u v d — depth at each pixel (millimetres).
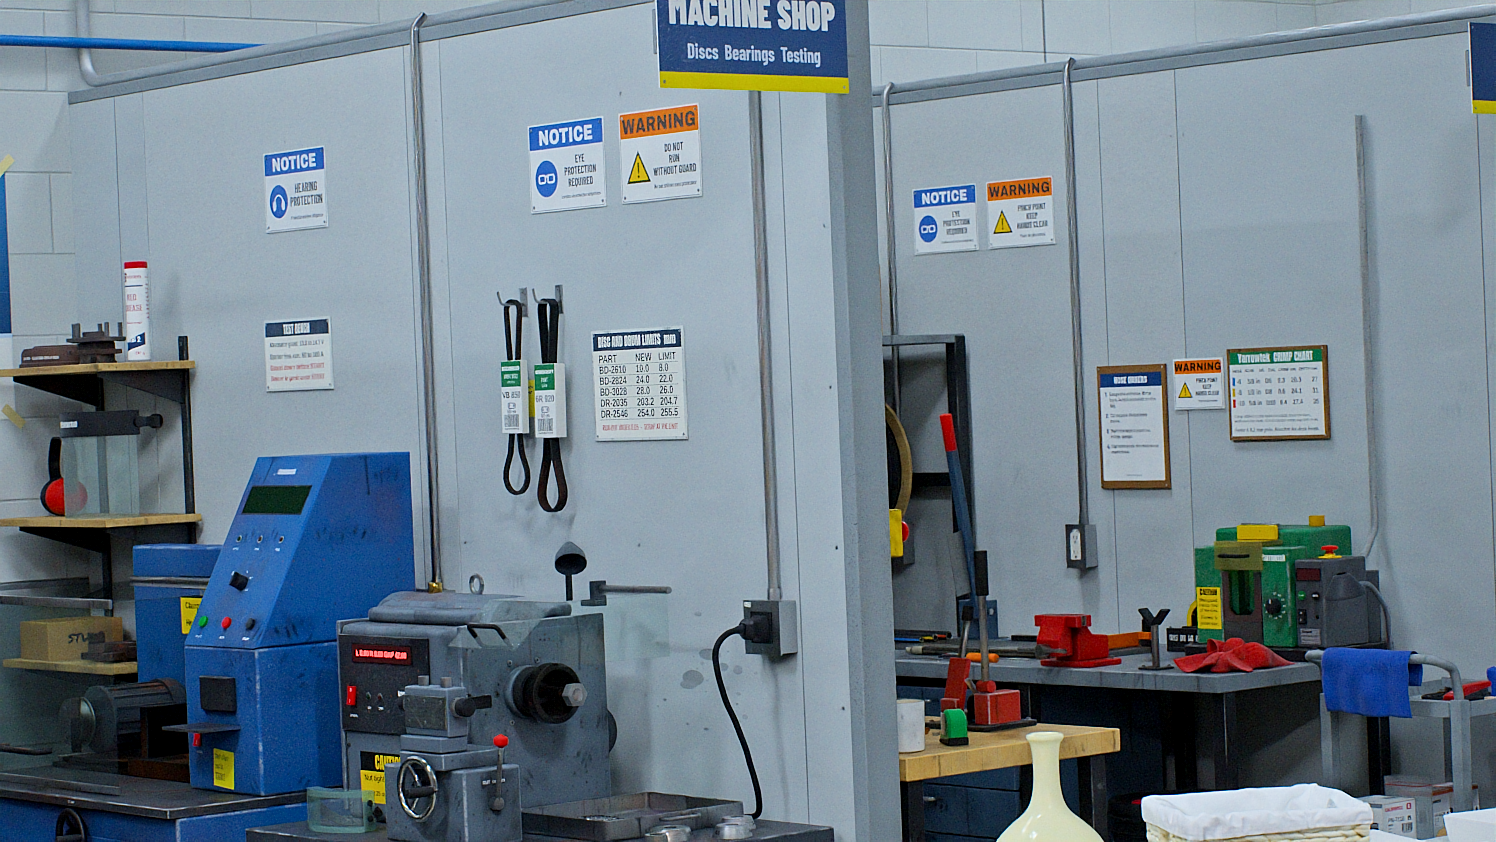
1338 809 4681
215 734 7129
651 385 6886
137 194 8360
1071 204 9152
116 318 8457
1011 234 9349
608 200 6975
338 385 7735
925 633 9176
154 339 8326
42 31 8549
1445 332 8258
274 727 7024
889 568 6498
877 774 6469
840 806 6514
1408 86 8314
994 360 9421
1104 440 9106
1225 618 8444
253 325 7990
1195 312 8861
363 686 6839
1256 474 8726
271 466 7276
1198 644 8509
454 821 6395
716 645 6517
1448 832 5787
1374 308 8419
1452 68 8212
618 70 6934
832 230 6465
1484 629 8204
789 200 6558
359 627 6863
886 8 10385
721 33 6231
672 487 6856
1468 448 8220
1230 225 8760
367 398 7650
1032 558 9340
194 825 6899
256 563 7145
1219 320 8800
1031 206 9288
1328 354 8534
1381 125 8381
